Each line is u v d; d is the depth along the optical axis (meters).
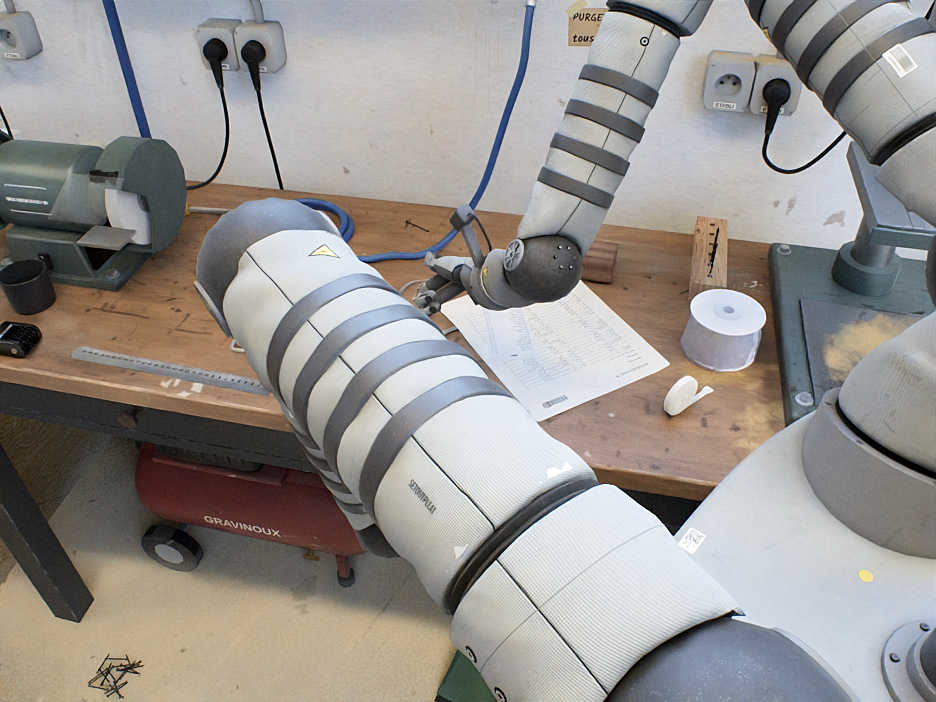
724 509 0.627
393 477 0.370
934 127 0.557
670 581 0.310
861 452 0.597
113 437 2.136
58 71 1.477
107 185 1.089
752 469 0.659
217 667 1.627
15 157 1.147
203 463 1.608
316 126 1.430
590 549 0.314
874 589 0.568
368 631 1.689
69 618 1.699
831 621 0.549
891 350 0.589
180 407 1.047
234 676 1.612
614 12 0.716
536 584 0.311
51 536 1.576
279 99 1.411
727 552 0.596
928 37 0.581
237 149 1.502
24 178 1.136
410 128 1.390
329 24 1.297
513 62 1.269
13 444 1.766
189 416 1.126
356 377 0.397
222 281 0.494
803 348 1.035
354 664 1.631
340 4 1.271
